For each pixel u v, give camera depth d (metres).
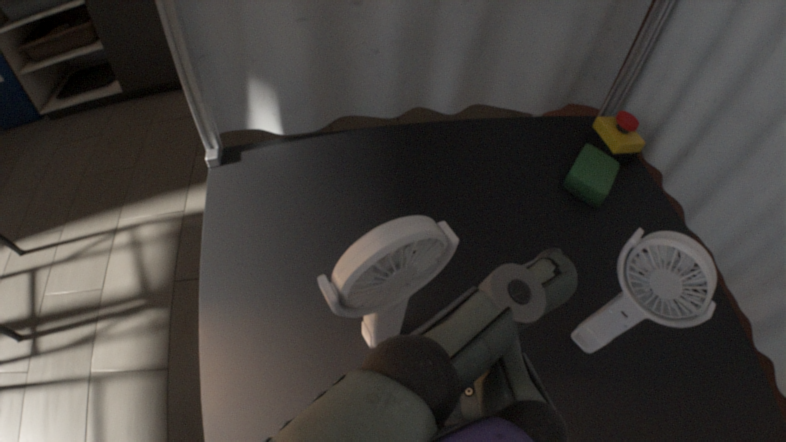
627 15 0.476
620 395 0.336
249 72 0.441
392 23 0.423
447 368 0.070
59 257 1.097
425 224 0.215
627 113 0.507
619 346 0.370
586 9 0.439
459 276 0.408
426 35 0.468
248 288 0.379
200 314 0.355
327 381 0.332
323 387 0.328
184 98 1.671
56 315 0.970
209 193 0.447
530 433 0.061
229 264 0.393
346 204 0.453
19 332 0.905
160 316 1.034
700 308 0.225
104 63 1.673
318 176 0.476
